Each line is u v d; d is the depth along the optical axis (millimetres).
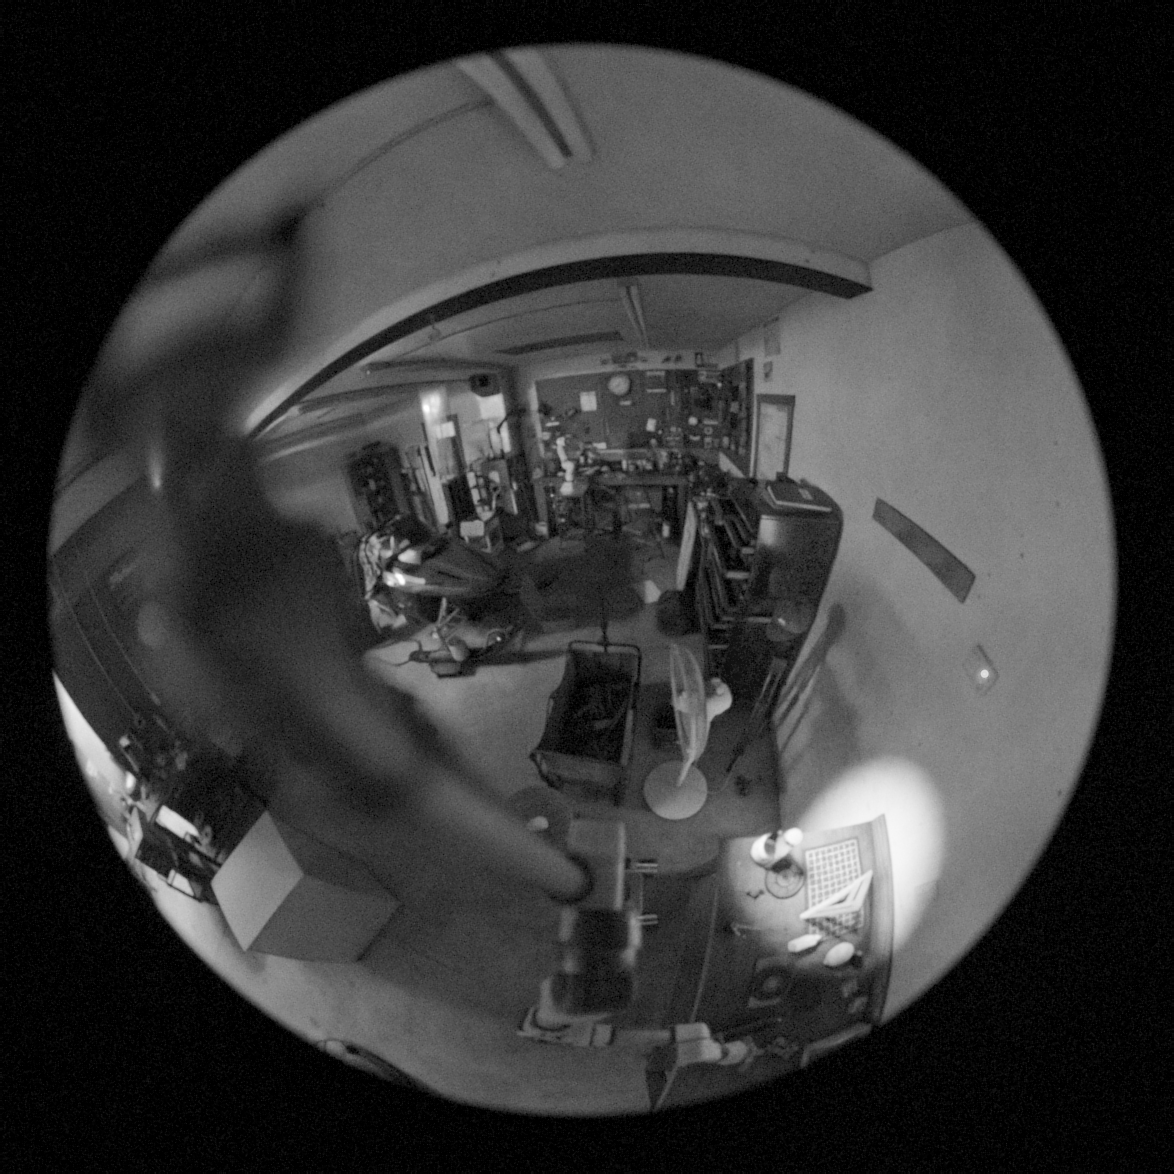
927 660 551
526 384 4331
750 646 1643
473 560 2739
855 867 452
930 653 542
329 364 1125
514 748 1983
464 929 905
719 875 609
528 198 437
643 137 184
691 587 3371
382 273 640
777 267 610
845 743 922
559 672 2572
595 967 205
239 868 379
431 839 74
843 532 1144
